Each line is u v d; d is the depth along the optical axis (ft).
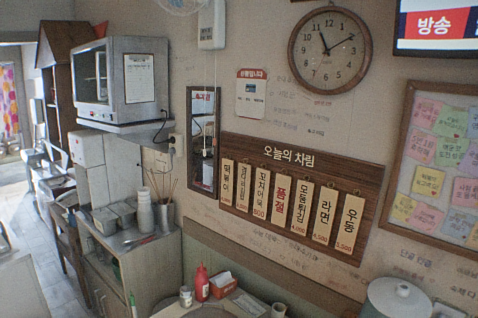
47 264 8.356
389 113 2.335
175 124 4.622
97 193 5.145
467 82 1.819
